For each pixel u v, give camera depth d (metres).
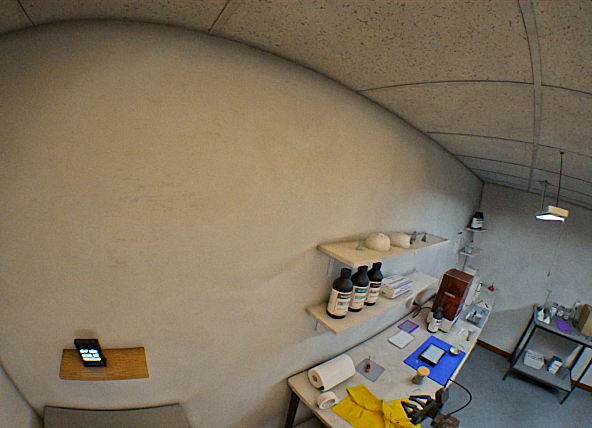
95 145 0.402
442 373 1.072
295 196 0.811
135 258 0.530
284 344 0.963
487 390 1.587
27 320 0.288
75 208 0.398
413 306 1.847
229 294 0.740
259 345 0.875
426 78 0.588
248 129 0.650
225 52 0.537
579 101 0.256
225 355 0.782
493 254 2.496
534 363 1.480
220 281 0.710
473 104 0.642
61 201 0.367
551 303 1.694
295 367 1.059
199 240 0.640
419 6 0.286
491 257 2.517
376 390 0.981
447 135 1.146
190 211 0.606
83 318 0.435
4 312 0.216
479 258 2.662
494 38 0.277
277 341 0.931
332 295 0.922
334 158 0.877
